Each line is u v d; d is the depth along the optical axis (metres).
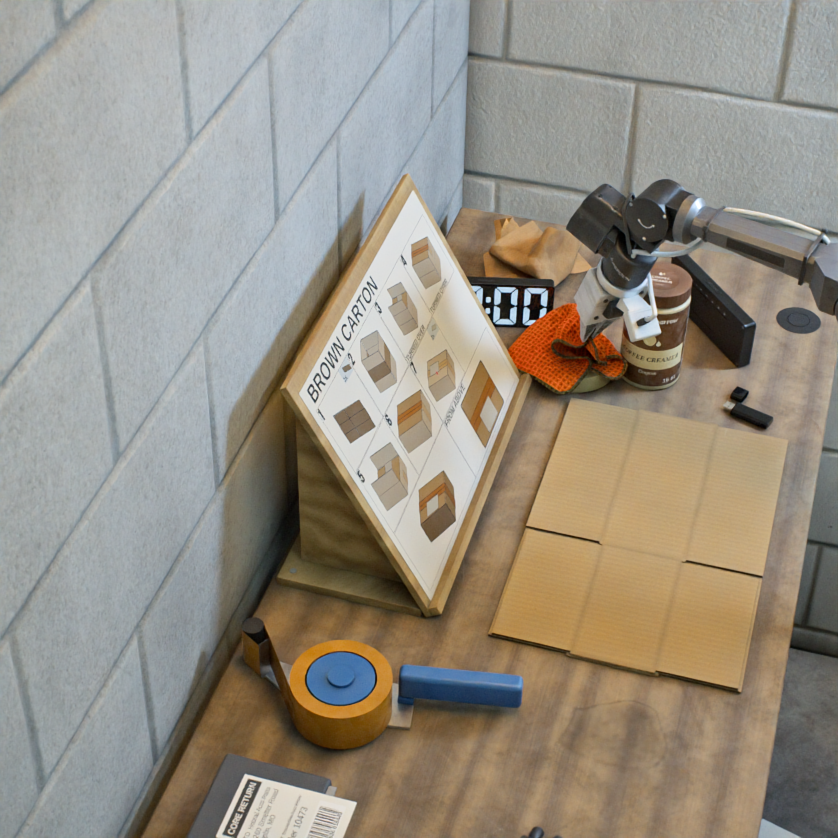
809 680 2.991
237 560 1.855
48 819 1.463
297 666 1.750
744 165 2.479
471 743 1.743
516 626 1.863
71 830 1.521
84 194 1.291
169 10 1.381
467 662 1.830
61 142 1.235
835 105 2.380
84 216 1.298
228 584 1.840
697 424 2.141
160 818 1.664
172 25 1.393
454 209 2.606
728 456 2.093
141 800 1.698
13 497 1.271
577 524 1.993
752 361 2.257
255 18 1.582
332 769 1.714
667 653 1.835
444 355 2.031
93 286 1.347
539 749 1.739
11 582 1.296
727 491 2.043
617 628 1.863
